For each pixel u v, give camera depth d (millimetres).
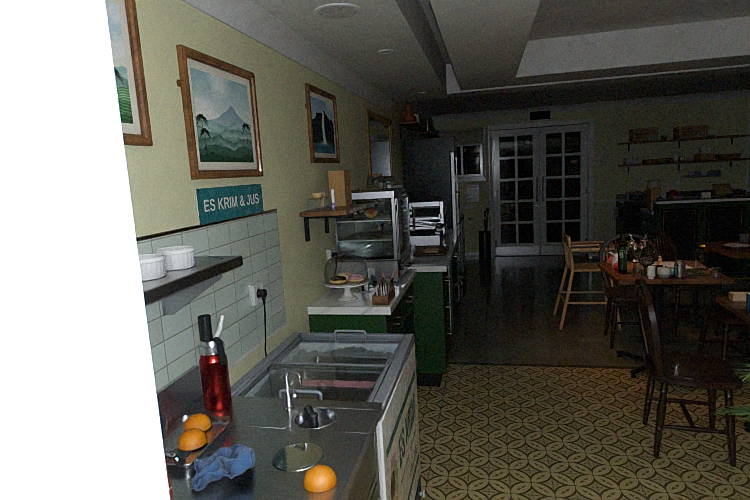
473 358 4218
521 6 2184
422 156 5735
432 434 3051
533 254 8696
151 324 1438
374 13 2170
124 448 338
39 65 281
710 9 3350
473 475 2623
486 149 8490
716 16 3532
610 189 8175
